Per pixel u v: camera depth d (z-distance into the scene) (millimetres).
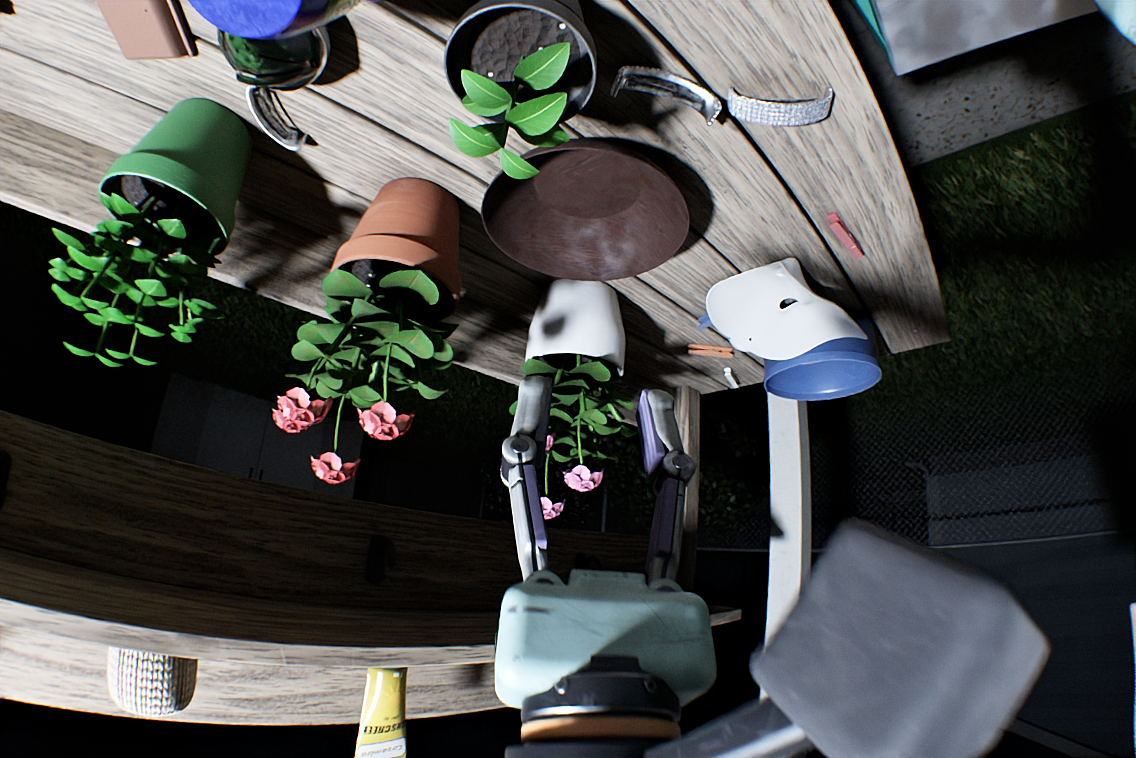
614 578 115
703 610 106
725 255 473
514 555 600
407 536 507
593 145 296
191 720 303
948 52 309
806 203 375
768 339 548
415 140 355
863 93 254
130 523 316
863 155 307
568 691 88
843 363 642
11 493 243
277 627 306
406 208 378
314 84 293
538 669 92
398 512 506
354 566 458
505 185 370
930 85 877
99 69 238
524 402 172
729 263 491
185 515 353
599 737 80
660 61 267
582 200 414
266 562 397
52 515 266
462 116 329
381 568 474
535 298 611
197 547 354
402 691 381
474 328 627
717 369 783
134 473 327
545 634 98
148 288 245
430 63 281
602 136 340
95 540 290
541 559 127
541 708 89
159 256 294
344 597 442
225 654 247
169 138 263
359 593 454
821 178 342
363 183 408
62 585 218
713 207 403
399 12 245
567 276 459
